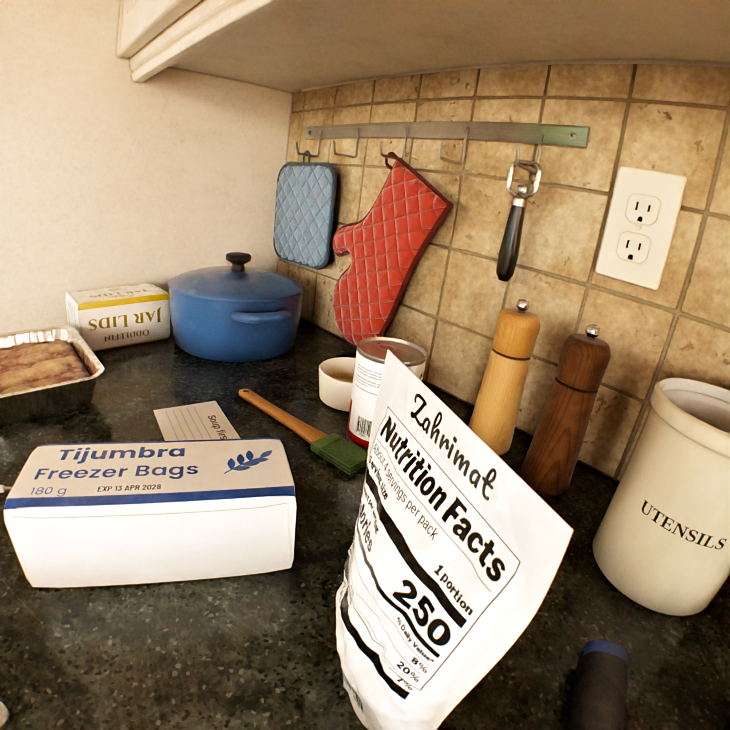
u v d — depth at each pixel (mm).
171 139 692
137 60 566
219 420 488
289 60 580
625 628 283
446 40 431
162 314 678
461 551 150
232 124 753
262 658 240
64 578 251
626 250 409
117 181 660
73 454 279
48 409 432
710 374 381
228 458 308
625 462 461
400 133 616
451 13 358
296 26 439
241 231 851
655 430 300
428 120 583
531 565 121
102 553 253
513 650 264
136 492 257
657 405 299
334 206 717
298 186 772
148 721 190
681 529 274
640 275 404
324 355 726
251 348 642
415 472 181
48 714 178
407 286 668
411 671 156
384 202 611
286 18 417
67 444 289
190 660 230
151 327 671
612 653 229
